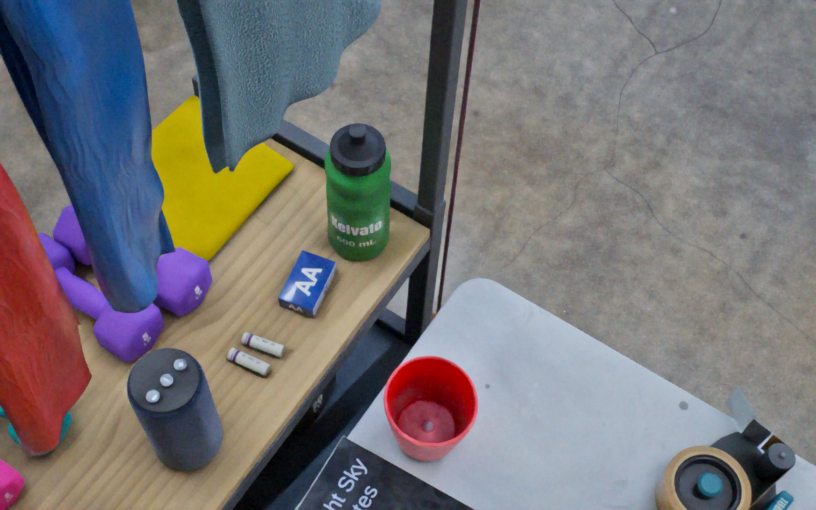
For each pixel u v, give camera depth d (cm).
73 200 68.2
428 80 104.7
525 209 226.6
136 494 108.7
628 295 216.2
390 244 125.3
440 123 109.1
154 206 76.7
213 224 123.9
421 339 127.7
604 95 243.7
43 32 55.6
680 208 227.8
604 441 121.5
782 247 223.3
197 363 99.4
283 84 81.9
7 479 104.5
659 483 116.2
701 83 246.4
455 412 121.0
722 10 258.8
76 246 117.7
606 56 250.0
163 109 238.1
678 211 227.4
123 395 114.4
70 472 109.8
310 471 146.5
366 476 111.8
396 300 214.1
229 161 82.4
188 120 132.1
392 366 155.2
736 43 253.2
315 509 109.8
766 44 253.3
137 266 77.1
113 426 112.5
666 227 225.1
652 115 241.0
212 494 108.9
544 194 228.8
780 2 260.7
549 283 217.2
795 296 217.1
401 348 156.8
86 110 63.0
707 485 112.5
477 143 235.5
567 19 255.8
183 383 97.8
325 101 240.6
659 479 117.0
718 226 225.6
